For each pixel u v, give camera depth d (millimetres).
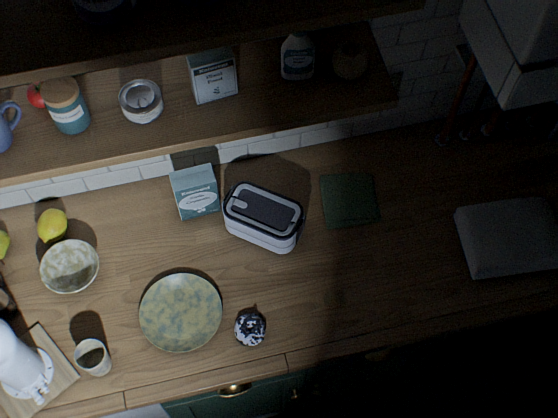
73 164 1375
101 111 1433
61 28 1148
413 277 1802
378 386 2372
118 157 1385
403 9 1186
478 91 1939
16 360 1490
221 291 1789
